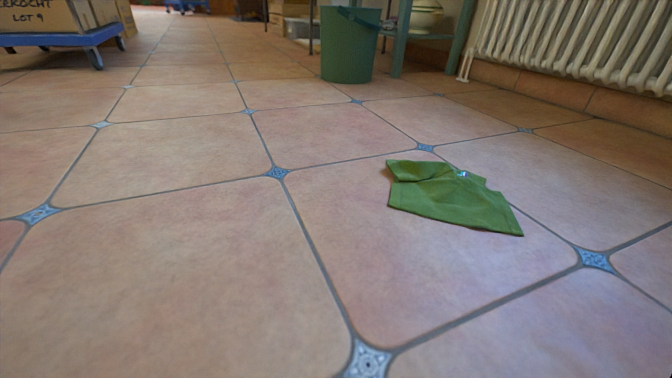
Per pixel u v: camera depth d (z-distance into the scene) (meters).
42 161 0.665
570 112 1.183
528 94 1.372
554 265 0.465
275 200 0.579
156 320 0.357
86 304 0.371
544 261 0.472
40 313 0.359
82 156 0.693
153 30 2.946
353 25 1.261
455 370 0.324
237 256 0.450
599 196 0.648
